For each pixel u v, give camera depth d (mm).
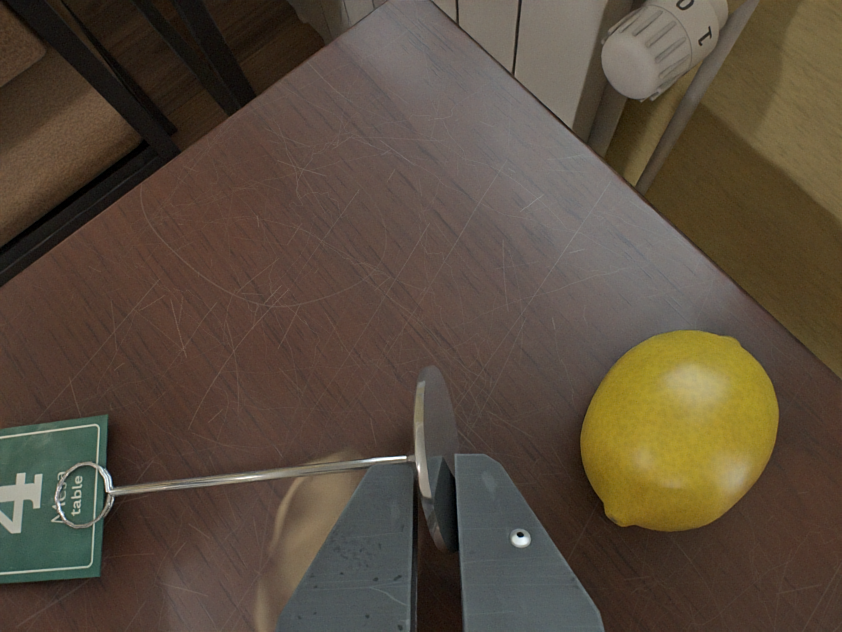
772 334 225
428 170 257
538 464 220
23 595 225
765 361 223
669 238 239
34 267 263
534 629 146
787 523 207
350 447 229
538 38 484
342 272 248
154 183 268
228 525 225
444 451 194
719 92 534
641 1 487
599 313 233
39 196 629
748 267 669
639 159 702
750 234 629
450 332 237
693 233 712
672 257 237
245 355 243
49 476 228
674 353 181
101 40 1247
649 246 239
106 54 943
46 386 247
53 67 658
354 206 256
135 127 605
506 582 157
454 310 239
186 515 228
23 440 235
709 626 201
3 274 651
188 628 217
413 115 265
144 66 1219
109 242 262
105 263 260
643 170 647
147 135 625
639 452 170
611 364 228
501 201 250
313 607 154
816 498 209
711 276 233
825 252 558
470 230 248
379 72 273
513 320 236
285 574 219
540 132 257
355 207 256
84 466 226
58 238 663
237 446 233
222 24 1229
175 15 1247
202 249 257
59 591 224
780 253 610
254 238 256
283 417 234
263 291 249
